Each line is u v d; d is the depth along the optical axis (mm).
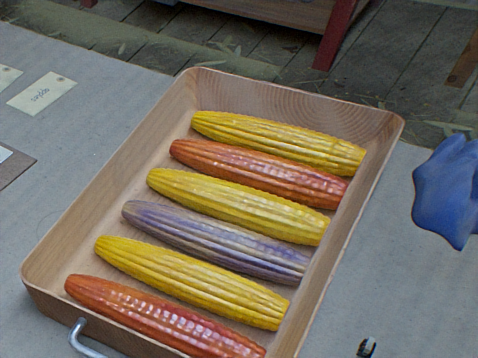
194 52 2384
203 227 624
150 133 740
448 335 584
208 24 2512
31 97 856
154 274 599
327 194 660
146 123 724
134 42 2457
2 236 686
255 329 588
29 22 2588
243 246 606
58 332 598
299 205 644
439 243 655
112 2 2665
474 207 655
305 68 2280
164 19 2557
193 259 597
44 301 574
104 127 808
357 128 725
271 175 676
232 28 2485
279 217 634
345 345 579
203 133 763
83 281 591
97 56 918
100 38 2480
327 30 2168
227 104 786
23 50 937
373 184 629
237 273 633
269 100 758
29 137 800
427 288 619
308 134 709
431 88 2158
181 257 599
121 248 617
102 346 586
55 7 2650
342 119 728
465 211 644
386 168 732
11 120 825
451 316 597
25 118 827
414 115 2069
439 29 2382
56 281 633
